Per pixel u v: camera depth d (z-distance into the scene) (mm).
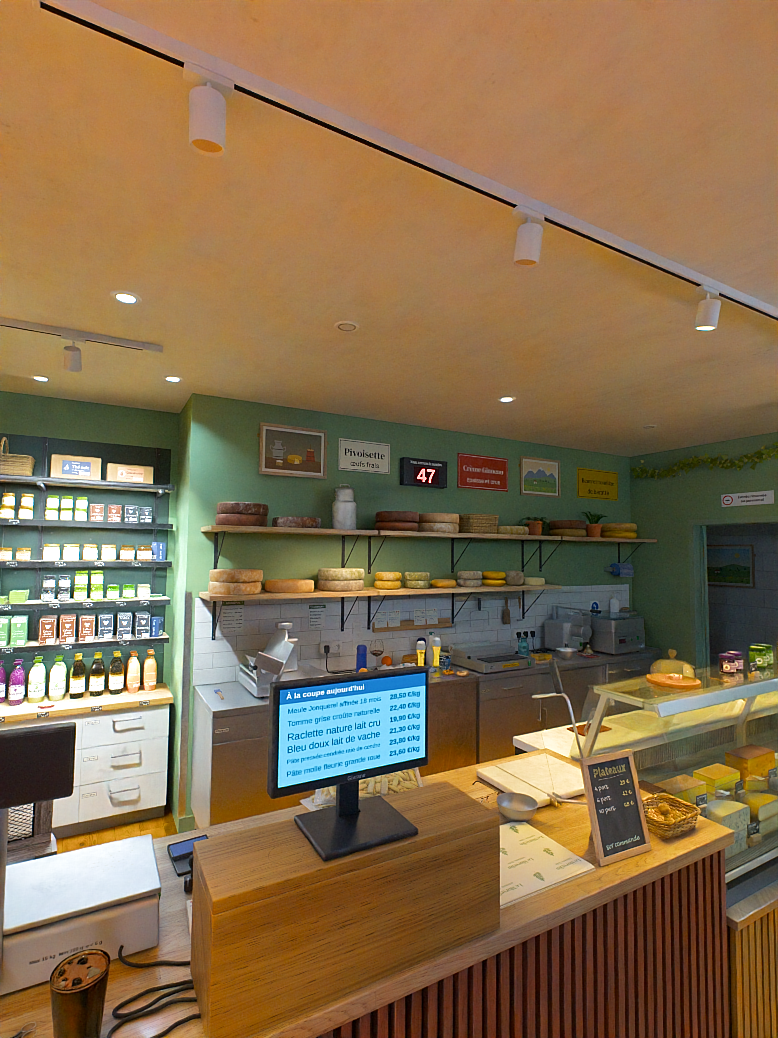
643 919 1453
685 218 1608
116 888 1137
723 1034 1593
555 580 4966
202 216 1624
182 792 3312
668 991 1473
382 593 3655
